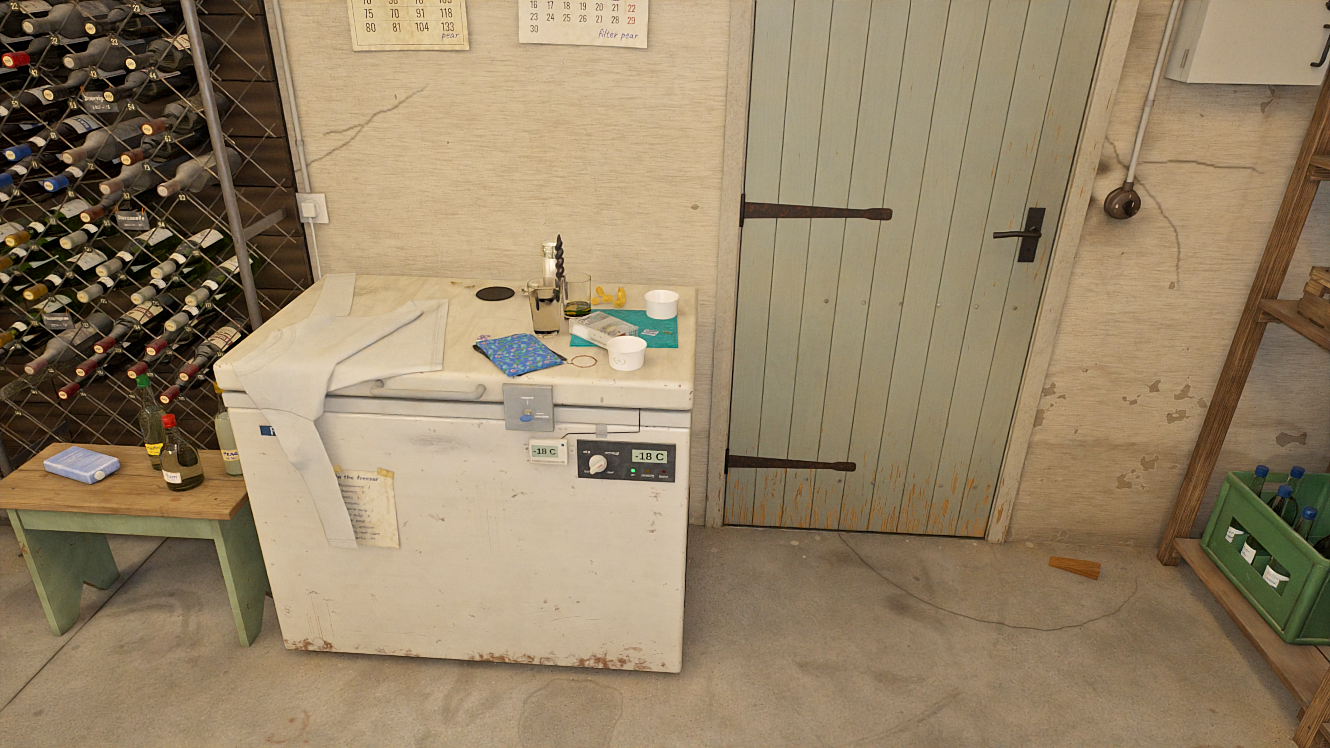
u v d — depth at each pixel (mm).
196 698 2052
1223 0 1844
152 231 2243
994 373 2401
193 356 2505
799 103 2110
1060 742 1966
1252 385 2362
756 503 2658
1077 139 2110
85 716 2001
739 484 2631
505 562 1970
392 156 2244
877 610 2360
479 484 1875
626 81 2116
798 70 2076
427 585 2018
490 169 2240
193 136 2123
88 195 2301
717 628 2288
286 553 2004
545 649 2084
